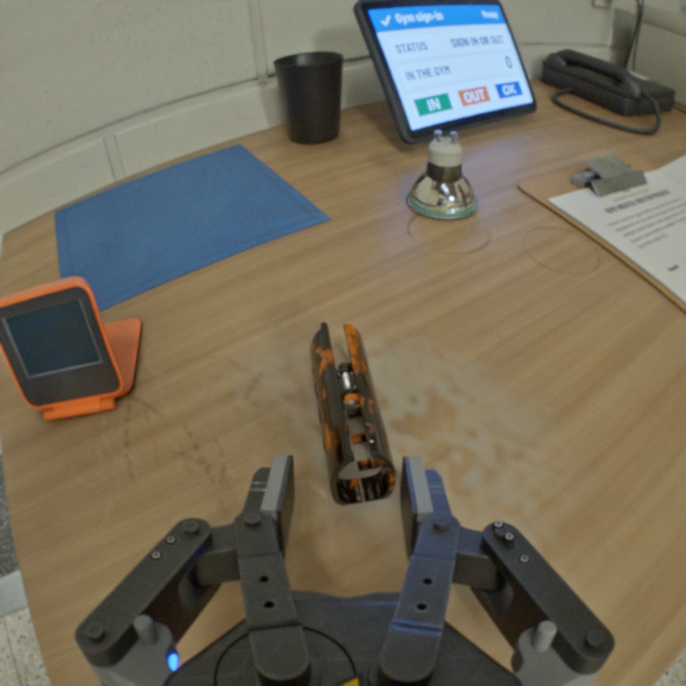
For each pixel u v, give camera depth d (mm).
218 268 369
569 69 676
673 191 438
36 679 717
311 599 116
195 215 429
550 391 269
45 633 177
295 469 245
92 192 501
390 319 318
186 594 134
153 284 360
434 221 399
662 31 678
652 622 168
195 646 180
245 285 351
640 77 695
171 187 479
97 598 194
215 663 93
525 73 551
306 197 439
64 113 432
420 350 297
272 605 107
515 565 122
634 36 711
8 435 263
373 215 410
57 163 462
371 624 106
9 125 400
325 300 334
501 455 242
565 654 95
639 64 769
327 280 350
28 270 397
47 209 487
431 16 466
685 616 166
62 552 210
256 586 111
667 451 232
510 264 354
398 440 254
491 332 305
